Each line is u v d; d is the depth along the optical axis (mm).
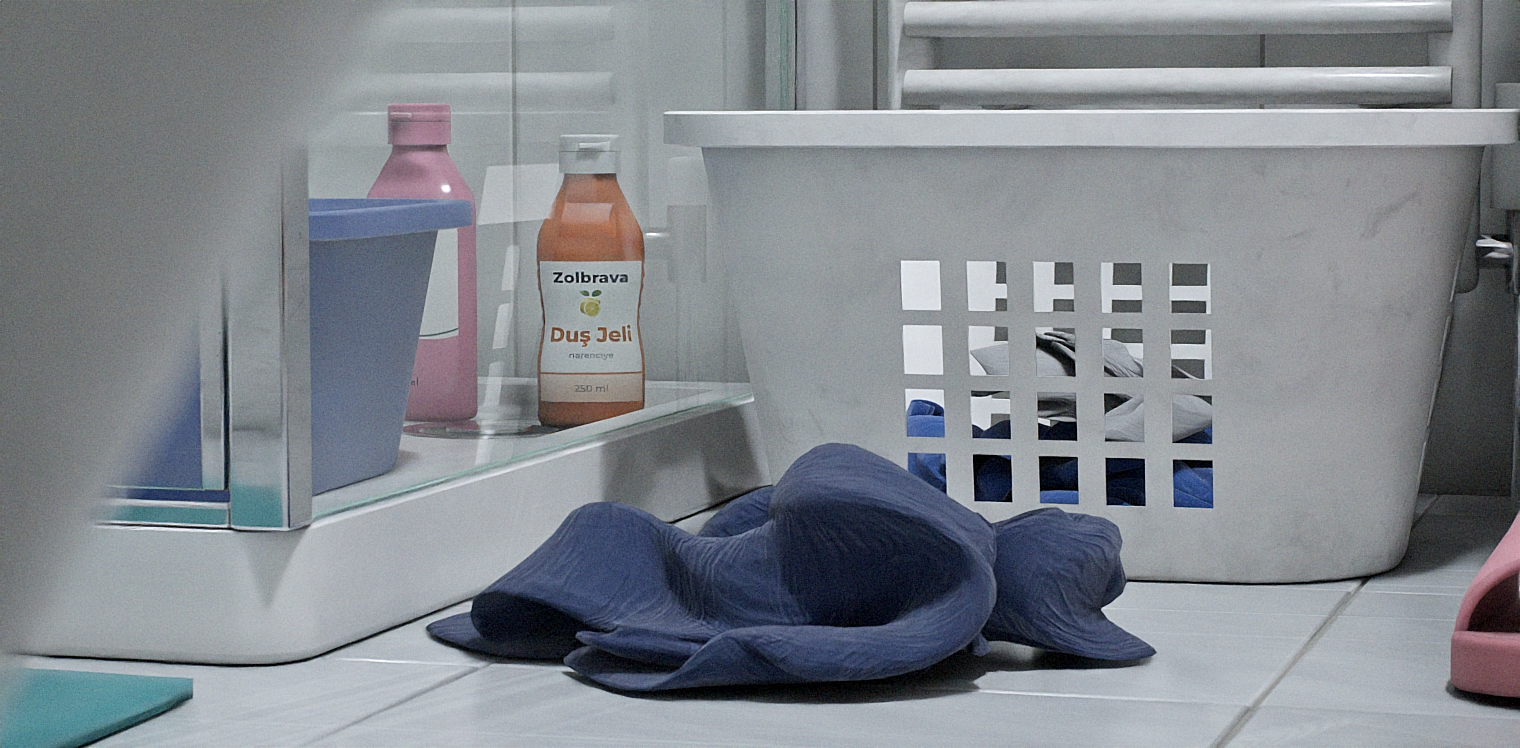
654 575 1453
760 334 1746
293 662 1456
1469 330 2062
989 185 1669
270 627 1442
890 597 1402
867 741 1271
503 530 1672
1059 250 1667
